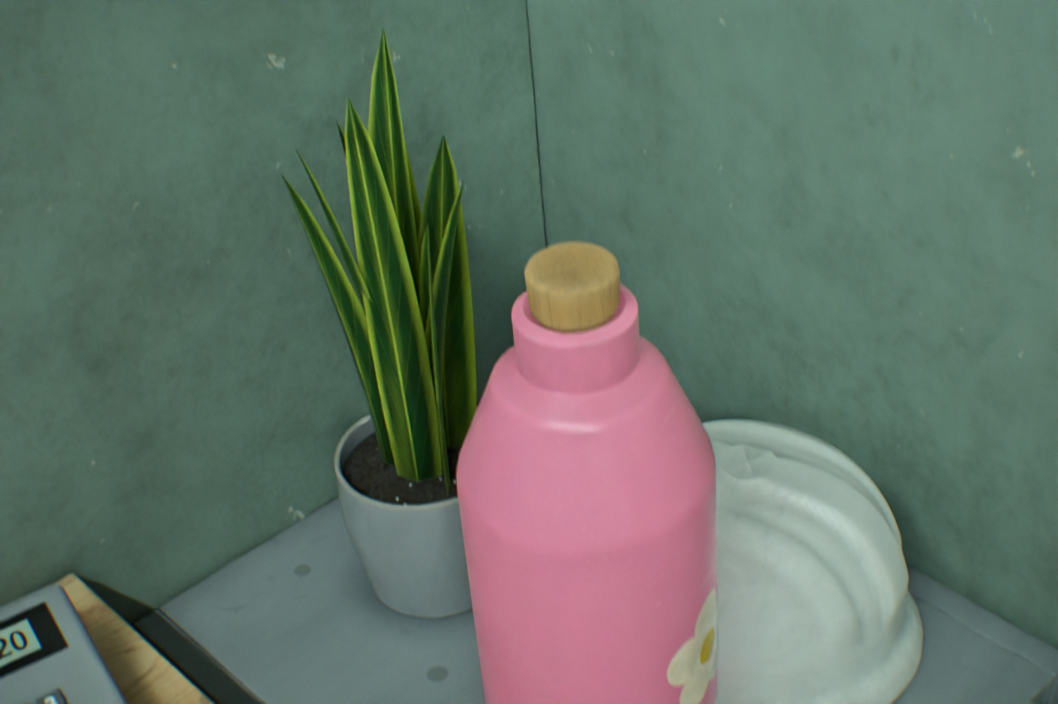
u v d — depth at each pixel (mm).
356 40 1132
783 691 1049
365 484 1141
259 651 1157
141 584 1184
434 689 1117
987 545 1125
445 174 1059
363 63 1144
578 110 1245
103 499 1130
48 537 1109
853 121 1047
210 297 1130
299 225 1161
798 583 1019
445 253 1042
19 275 1016
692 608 869
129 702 1028
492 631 882
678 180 1197
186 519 1191
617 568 823
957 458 1111
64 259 1036
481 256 1301
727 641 1037
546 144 1292
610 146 1236
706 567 869
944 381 1088
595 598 833
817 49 1042
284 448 1232
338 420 1260
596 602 834
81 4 974
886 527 1053
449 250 1044
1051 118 931
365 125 1167
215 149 1085
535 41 1246
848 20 1012
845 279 1116
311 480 1264
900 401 1128
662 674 876
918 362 1099
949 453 1114
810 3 1029
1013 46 929
